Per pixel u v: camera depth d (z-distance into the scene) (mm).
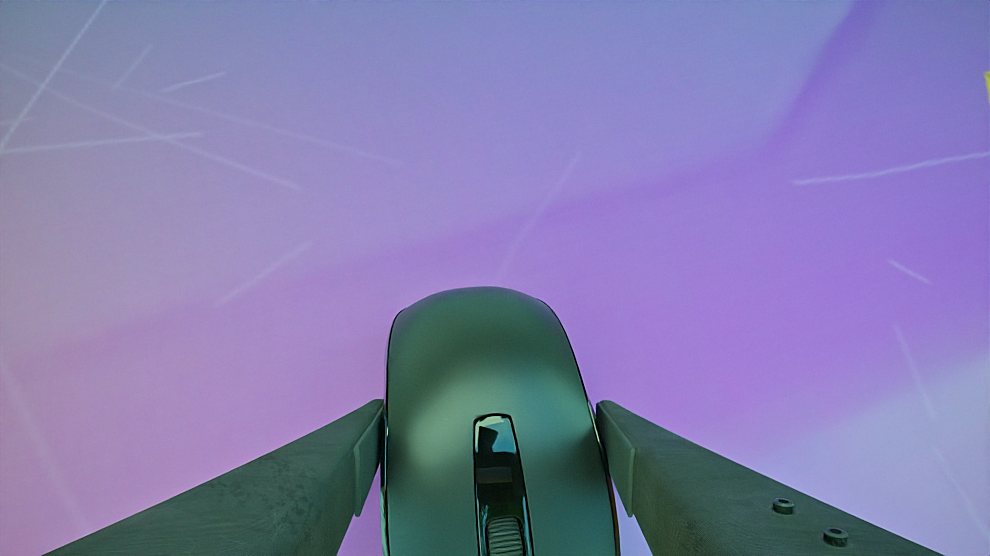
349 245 215
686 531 97
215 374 186
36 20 268
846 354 205
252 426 178
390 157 238
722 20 303
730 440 186
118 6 277
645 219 230
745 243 227
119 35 266
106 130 236
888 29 310
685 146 253
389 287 207
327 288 205
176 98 247
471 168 238
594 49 283
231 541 83
